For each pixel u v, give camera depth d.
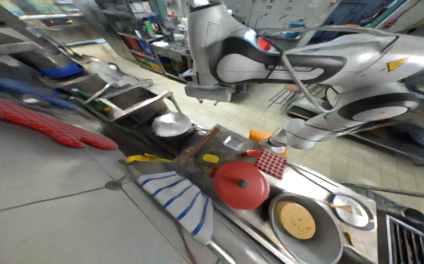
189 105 2.076
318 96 2.333
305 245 0.433
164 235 0.207
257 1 2.458
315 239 0.445
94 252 0.126
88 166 0.253
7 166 0.153
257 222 0.494
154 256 0.161
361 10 3.710
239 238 0.381
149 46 1.997
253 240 0.438
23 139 0.212
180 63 2.467
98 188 0.214
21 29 0.558
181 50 1.733
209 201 0.349
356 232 0.479
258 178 0.467
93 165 0.267
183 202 0.247
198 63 0.255
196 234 0.189
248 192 0.433
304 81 0.197
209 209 0.287
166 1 3.494
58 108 0.474
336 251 0.389
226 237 0.334
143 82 1.133
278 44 2.486
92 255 0.123
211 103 2.125
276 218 0.492
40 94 0.392
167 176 0.341
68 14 3.503
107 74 1.174
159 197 0.221
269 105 2.023
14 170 0.154
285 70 0.177
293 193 0.492
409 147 1.385
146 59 2.554
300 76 0.187
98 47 4.024
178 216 0.203
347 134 1.556
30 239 0.107
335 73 0.179
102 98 0.961
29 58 0.625
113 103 0.999
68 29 3.617
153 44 1.909
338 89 0.282
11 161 0.163
